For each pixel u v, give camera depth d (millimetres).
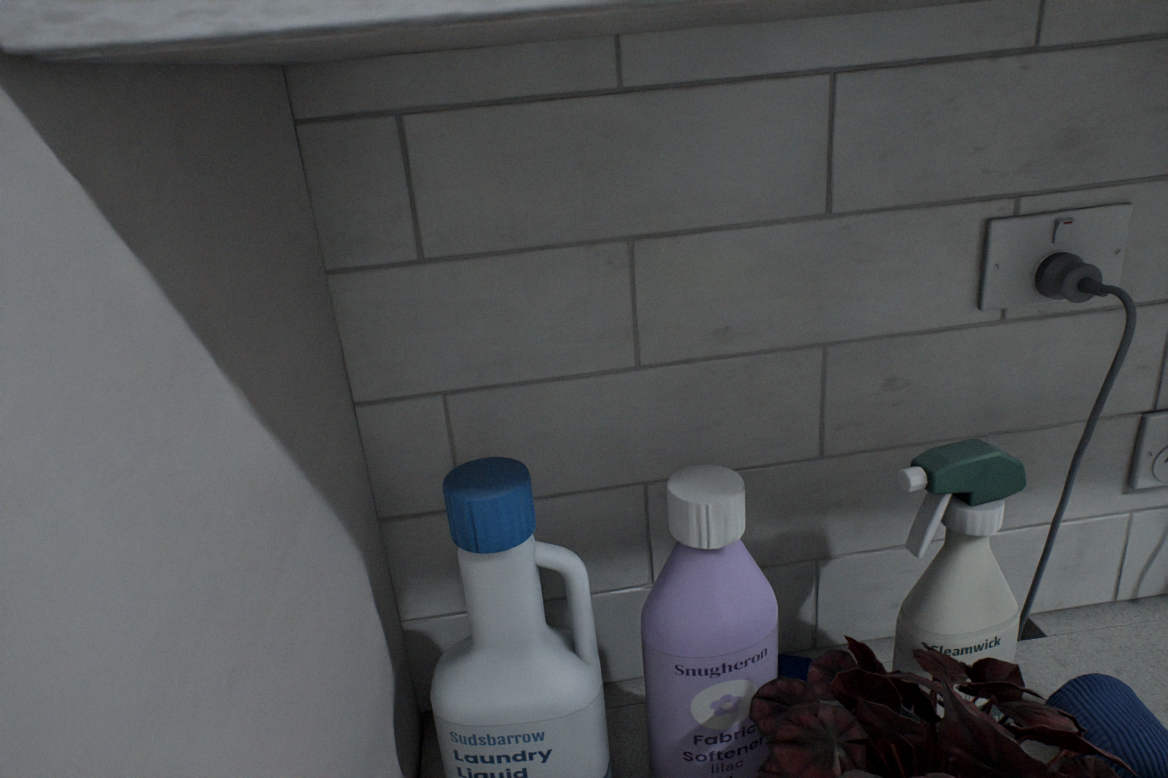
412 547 645
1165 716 641
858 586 718
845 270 604
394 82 516
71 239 230
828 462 666
